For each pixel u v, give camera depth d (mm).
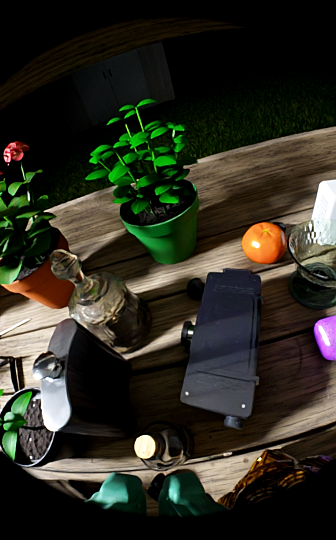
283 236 307
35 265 330
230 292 234
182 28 249
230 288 240
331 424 596
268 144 396
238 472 187
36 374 153
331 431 186
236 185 453
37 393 226
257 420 213
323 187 285
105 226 481
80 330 192
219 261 361
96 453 225
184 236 332
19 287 297
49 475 213
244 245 325
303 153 415
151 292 354
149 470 205
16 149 267
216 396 177
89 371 194
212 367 190
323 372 224
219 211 444
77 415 147
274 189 447
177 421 231
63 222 457
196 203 313
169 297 340
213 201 474
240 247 369
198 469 197
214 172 425
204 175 427
